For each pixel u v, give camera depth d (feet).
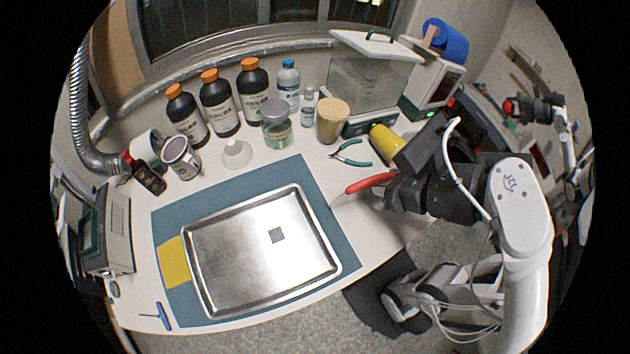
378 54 0.929
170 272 0.796
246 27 1.099
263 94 1.331
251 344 2.030
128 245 0.705
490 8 1.067
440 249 3.544
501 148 2.864
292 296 0.865
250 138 1.526
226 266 0.942
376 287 2.565
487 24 1.586
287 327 2.401
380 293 2.506
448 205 0.586
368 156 1.584
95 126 0.579
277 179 1.340
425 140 0.620
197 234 1.007
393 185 0.887
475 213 0.496
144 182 0.879
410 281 2.076
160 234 0.924
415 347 2.126
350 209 1.299
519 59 1.807
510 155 0.414
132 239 0.802
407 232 1.245
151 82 0.893
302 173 1.395
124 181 1.038
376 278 2.656
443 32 0.999
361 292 2.505
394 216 1.307
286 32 1.325
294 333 2.344
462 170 0.564
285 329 2.370
